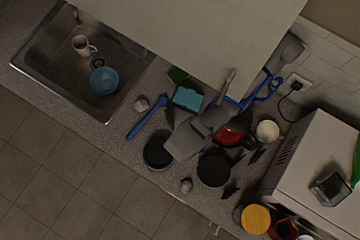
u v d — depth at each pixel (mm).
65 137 2295
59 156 2261
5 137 2286
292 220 1172
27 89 1426
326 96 1245
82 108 1406
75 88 1610
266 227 1125
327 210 1065
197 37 682
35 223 2150
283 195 1076
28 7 1525
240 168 1361
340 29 912
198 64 801
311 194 1077
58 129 2308
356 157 1077
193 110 1349
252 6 495
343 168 1100
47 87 1427
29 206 2176
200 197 1329
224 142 1323
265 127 1398
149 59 1470
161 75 1455
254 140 1184
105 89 1606
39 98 1418
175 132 808
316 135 1126
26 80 1436
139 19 766
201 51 729
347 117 1293
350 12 841
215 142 1365
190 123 836
